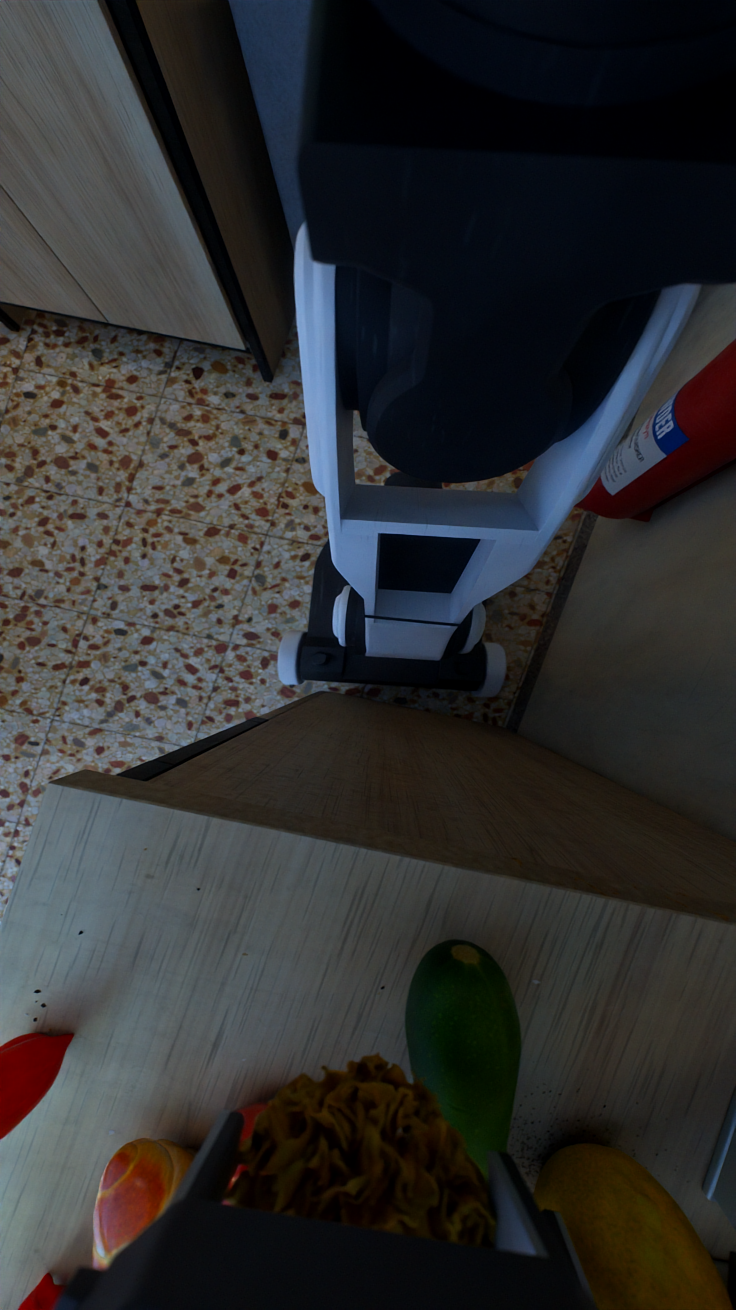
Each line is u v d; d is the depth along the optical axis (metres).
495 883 0.193
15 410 1.104
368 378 0.176
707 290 0.860
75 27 0.484
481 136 0.084
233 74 0.637
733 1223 0.181
